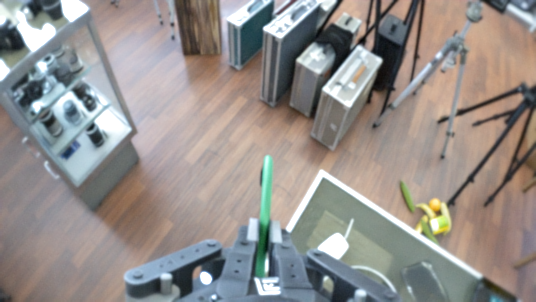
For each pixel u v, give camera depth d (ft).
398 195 5.487
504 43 8.617
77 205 5.076
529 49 8.669
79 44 7.418
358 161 5.850
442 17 8.950
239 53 6.597
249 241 0.554
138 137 5.920
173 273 0.431
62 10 3.100
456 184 5.647
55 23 3.094
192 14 6.351
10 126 5.917
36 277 4.308
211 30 6.735
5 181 5.190
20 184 5.189
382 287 0.421
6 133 5.810
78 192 4.450
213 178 5.530
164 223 5.031
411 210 5.264
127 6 8.346
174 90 6.608
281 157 5.826
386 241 1.955
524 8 9.255
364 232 1.987
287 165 5.740
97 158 4.710
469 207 5.376
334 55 5.685
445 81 7.256
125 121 5.095
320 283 0.513
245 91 6.666
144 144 5.841
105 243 4.761
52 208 4.998
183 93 6.570
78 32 7.699
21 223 4.776
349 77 5.284
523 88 4.042
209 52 7.227
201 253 0.490
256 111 6.384
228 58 7.205
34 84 3.311
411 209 5.262
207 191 5.389
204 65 7.051
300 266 0.444
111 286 4.398
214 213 5.179
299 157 5.843
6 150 5.576
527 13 9.481
